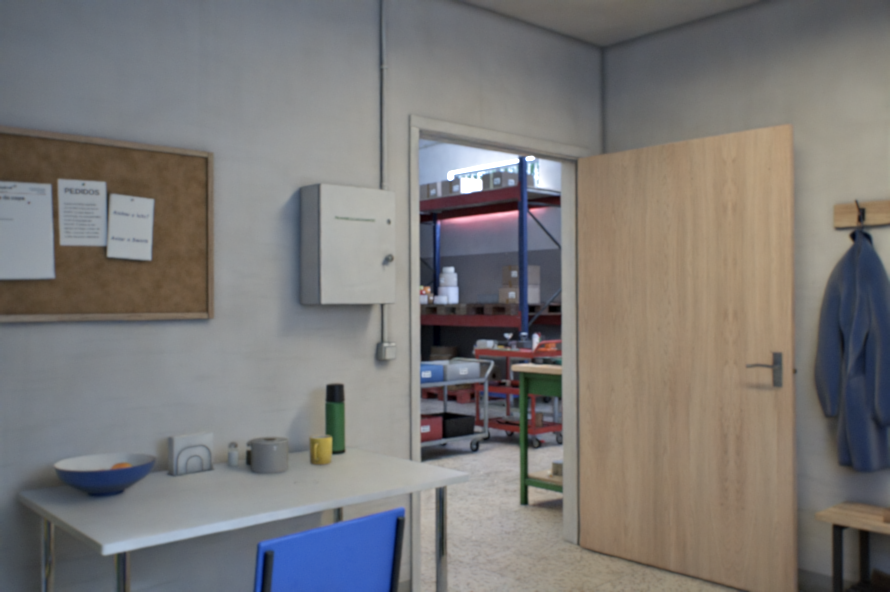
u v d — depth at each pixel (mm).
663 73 4219
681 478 3902
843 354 3542
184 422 2894
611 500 4190
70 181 2630
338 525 1785
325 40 3304
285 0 3183
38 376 2577
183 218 2882
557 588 3728
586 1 3807
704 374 3817
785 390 3542
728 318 3732
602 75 4508
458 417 7353
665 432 3965
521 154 4241
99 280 2689
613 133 4454
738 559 3695
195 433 2813
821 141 3615
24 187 2532
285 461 2801
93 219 2677
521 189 9888
